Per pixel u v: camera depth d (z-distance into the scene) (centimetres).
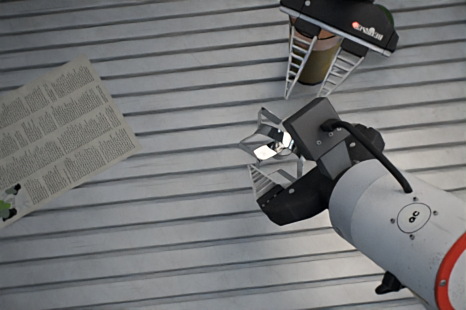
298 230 83.0
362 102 91.2
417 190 42.4
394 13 98.3
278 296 79.1
